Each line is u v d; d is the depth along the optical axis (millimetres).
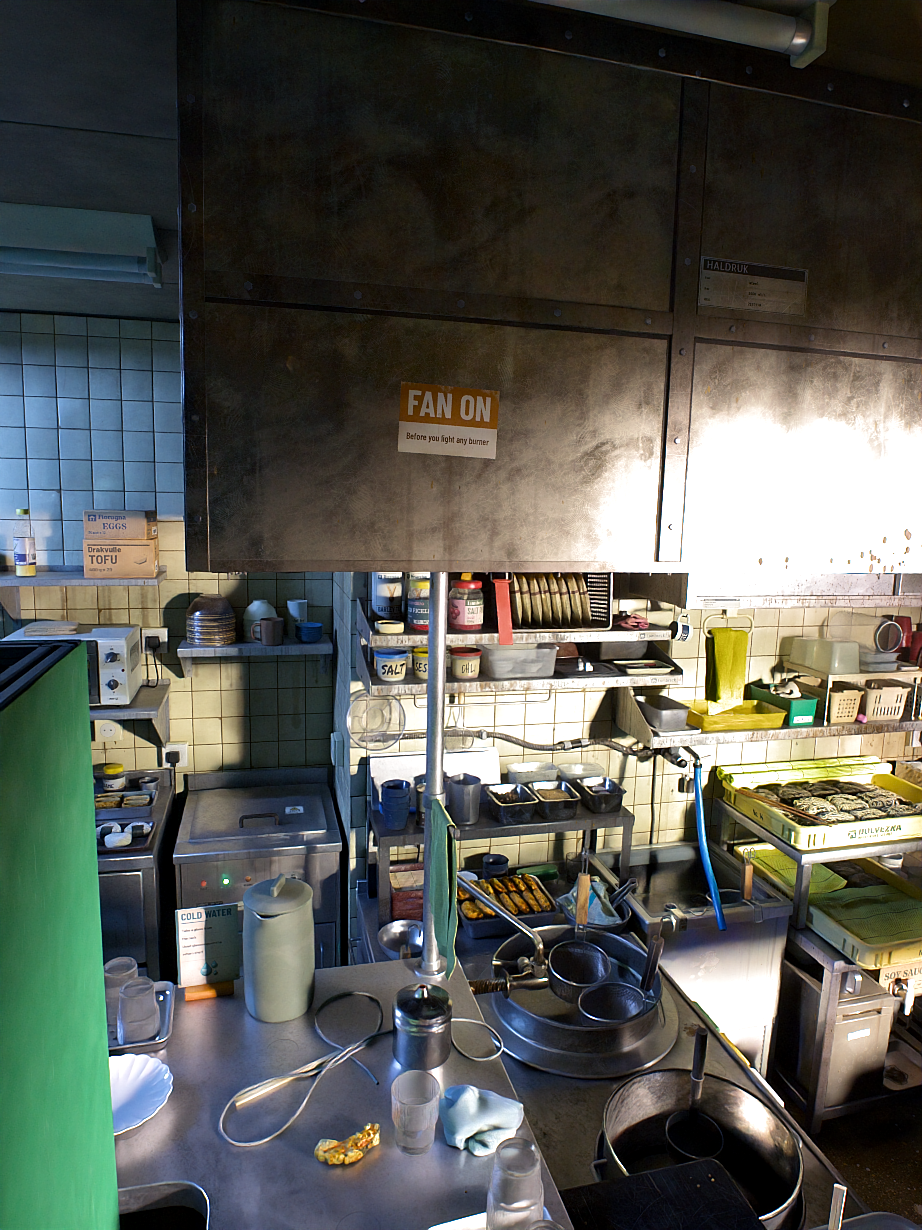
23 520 2329
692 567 1015
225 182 811
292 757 2847
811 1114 2165
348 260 854
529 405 929
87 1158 694
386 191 852
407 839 2093
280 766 2842
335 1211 934
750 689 2603
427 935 1418
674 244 942
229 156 808
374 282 864
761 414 1007
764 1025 2264
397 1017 1182
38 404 2464
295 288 842
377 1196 957
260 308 839
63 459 2508
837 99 960
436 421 905
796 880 2233
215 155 805
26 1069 525
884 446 1061
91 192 1426
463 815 2154
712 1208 991
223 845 2323
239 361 843
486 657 2251
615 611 2436
